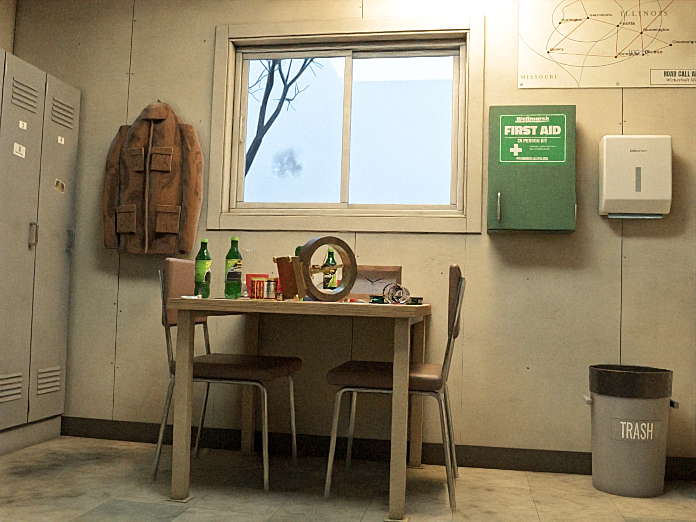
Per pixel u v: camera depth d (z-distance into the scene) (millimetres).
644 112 3095
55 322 3397
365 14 3352
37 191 3229
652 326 3039
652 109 3090
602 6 3150
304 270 2559
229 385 3369
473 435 3151
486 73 3232
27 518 2216
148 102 3531
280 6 3432
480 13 3253
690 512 2503
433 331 3210
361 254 3290
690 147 3051
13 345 3078
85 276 3539
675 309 3026
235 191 3498
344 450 3249
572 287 3110
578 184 3130
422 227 3233
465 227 3198
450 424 2911
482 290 3180
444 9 3285
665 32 3093
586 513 2478
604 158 2994
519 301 3148
